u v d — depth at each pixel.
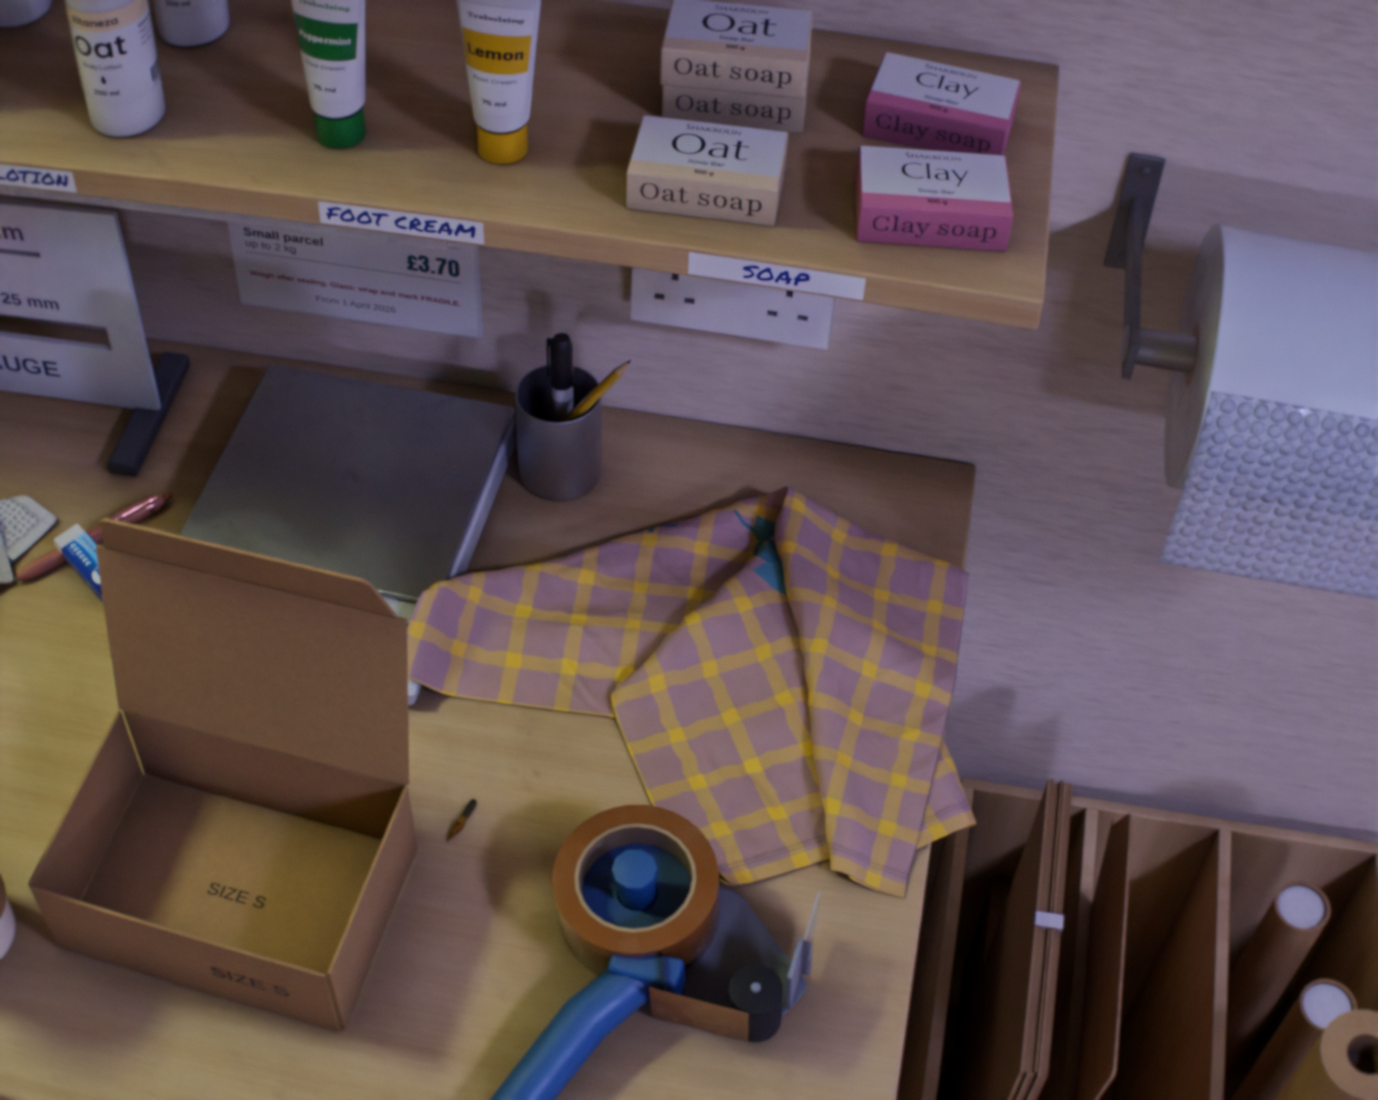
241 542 1.341
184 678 1.162
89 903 1.186
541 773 1.268
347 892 1.200
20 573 1.356
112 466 1.426
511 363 1.483
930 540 1.414
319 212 1.075
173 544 1.077
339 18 1.030
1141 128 1.201
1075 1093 1.545
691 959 1.161
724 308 1.351
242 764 1.205
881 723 1.295
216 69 1.149
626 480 1.445
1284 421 1.082
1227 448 1.100
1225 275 1.087
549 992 1.161
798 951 1.120
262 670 1.139
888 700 1.307
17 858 1.208
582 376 1.405
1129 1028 1.986
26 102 1.127
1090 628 1.590
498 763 1.273
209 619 1.124
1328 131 1.170
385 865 1.152
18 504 1.400
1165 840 1.753
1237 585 1.514
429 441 1.411
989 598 1.586
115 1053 1.120
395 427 1.419
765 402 1.463
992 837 1.802
